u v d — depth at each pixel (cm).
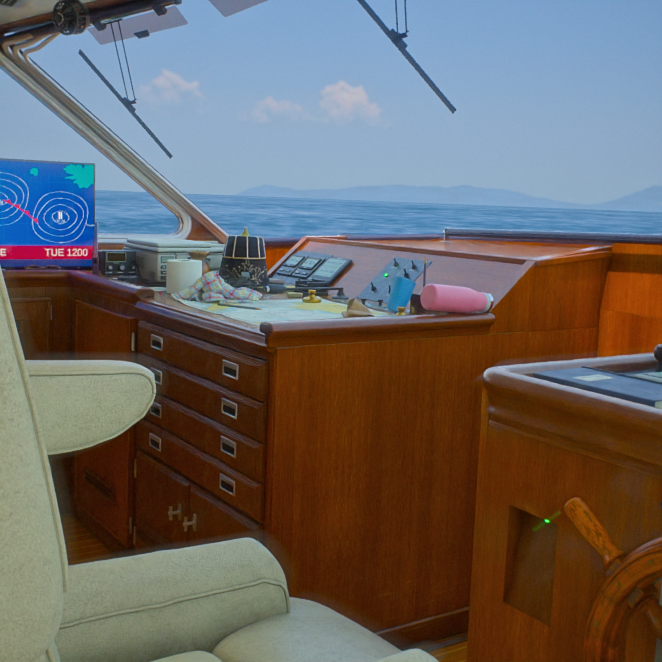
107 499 316.5
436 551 262.7
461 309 254.7
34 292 341.0
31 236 356.7
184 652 131.7
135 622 127.4
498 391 159.2
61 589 69.7
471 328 258.3
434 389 254.7
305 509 236.1
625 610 127.0
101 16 320.8
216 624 134.1
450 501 263.2
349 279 326.9
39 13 329.9
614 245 285.9
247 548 138.1
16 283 336.5
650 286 273.2
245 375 233.4
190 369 260.5
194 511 261.3
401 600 257.8
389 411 247.0
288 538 234.0
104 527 321.2
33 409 66.9
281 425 228.6
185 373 264.8
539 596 157.3
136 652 127.6
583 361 175.9
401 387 248.2
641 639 138.5
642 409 135.9
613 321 283.0
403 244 346.1
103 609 125.0
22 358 65.8
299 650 127.6
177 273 305.3
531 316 271.5
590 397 143.5
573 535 148.7
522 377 156.5
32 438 66.7
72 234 365.3
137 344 297.3
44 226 358.9
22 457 66.0
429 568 262.1
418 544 258.7
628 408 137.3
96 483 328.0
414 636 260.6
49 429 126.7
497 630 164.1
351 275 328.4
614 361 179.7
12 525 66.0
